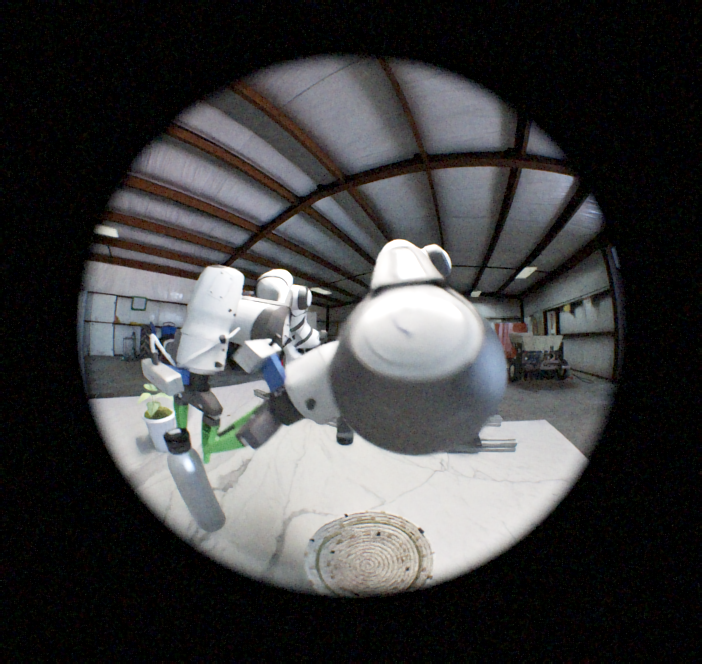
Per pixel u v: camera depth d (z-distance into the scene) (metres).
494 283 6.712
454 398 0.054
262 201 3.062
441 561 0.105
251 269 6.326
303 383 0.172
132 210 1.599
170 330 3.519
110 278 2.525
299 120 1.396
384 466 0.426
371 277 8.447
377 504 0.279
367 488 0.336
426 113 1.121
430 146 1.672
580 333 2.509
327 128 1.559
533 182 1.422
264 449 0.466
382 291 0.119
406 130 1.503
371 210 3.664
